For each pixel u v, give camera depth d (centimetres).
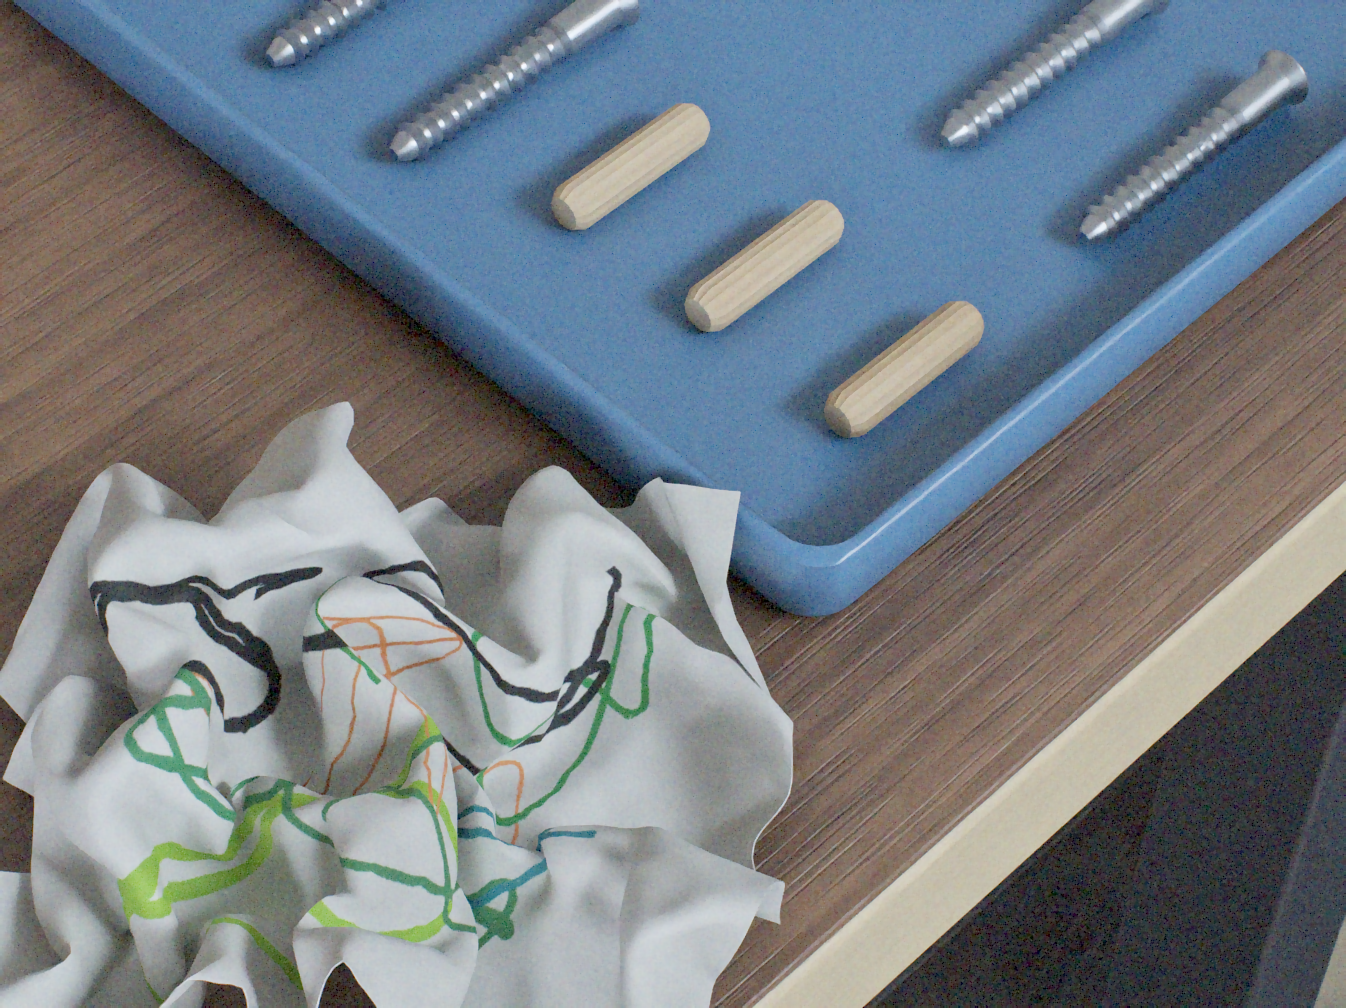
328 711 49.8
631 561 51.7
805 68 59.3
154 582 49.2
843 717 51.6
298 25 58.5
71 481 53.7
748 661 51.6
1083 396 54.6
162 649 48.5
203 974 45.7
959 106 58.4
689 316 55.5
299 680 51.3
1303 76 58.6
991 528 53.9
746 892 46.9
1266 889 84.2
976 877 52.4
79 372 55.0
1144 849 87.1
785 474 53.9
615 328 55.6
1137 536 54.0
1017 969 138.5
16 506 53.4
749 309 55.9
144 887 47.6
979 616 52.9
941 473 52.5
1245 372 56.1
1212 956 87.5
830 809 50.6
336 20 58.8
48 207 57.2
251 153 56.5
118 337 55.5
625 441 53.0
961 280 56.5
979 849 51.8
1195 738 82.9
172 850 48.7
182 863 48.9
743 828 49.8
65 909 48.2
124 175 57.7
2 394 54.7
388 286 55.6
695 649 50.7
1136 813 143.3
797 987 49.3
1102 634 52.8
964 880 52.1
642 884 47.3
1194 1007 89.4
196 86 56.8
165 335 55.6
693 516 51.8
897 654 52.4
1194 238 57.3
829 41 59.8
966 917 139.9
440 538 52.6
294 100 58.3
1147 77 59.6
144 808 48.2
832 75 59.3
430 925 48.0
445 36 59.4
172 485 53.7
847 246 56.9
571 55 58.8
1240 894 85.2
